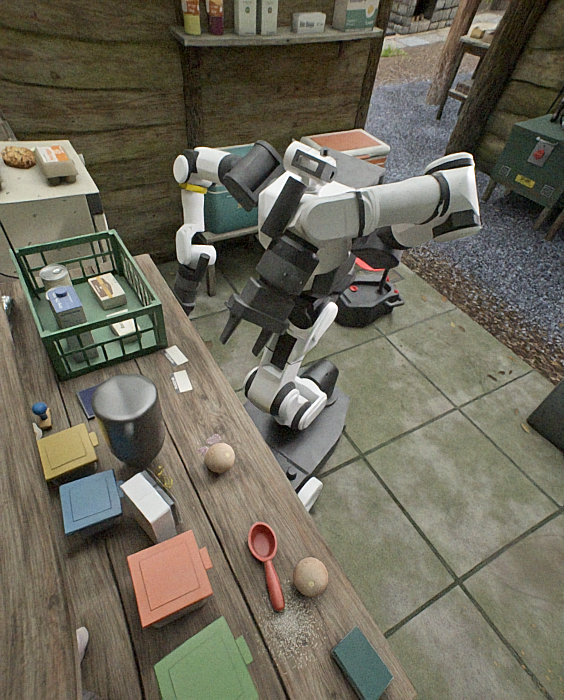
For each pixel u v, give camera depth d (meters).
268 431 1.911
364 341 2.615
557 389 2.072
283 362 1.479
